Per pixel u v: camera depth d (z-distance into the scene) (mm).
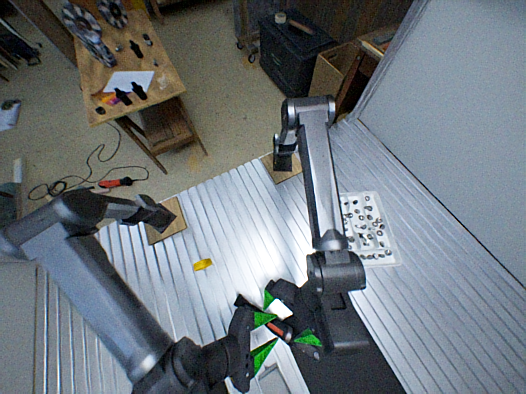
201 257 600
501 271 548
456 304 517
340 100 1413
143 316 236
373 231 586
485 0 378
